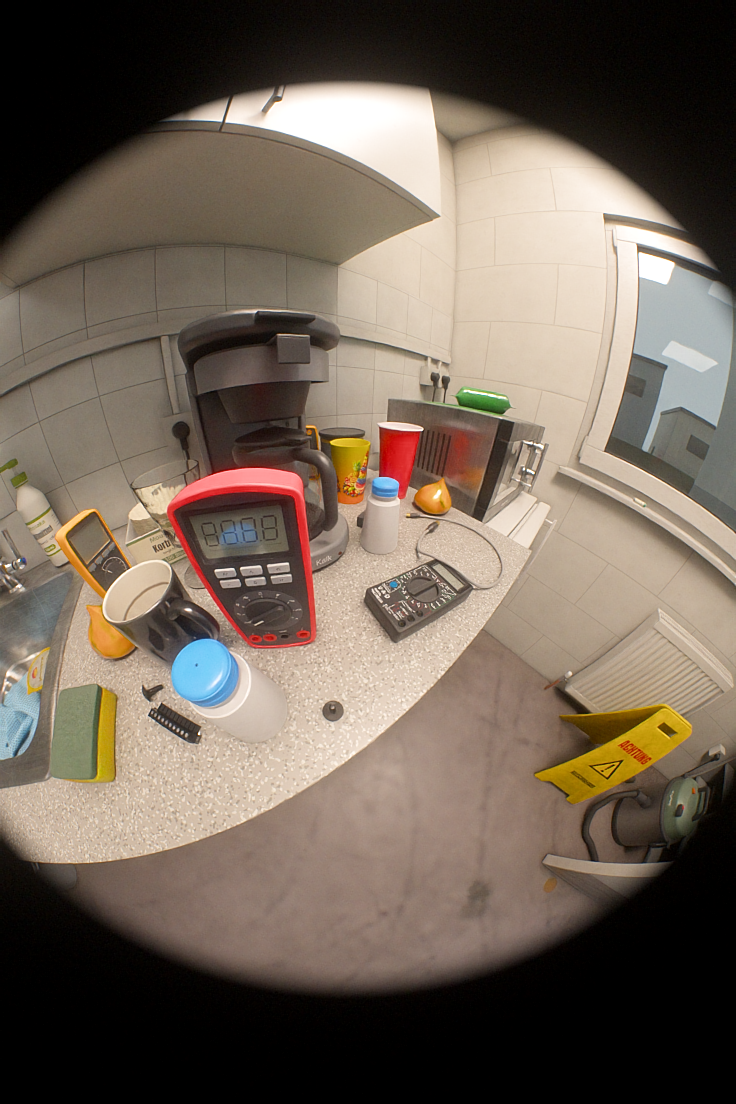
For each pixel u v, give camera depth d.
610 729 0.401
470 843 0.342
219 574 0.140
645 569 0.411
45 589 0.234
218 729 0.142
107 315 0.173
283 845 0.376
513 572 0.305
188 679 0.089
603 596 0.569
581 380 0.423
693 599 0.242
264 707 0.126
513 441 0.380
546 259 0.262
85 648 0.168
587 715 0.506
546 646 0.834
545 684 0.831
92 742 0.079
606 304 0.227
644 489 0.376
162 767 0.102
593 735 0.493
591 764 0.329
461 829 0.399
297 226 0.199
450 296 0.584
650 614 0.398
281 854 0.345
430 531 0.386
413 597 0.243
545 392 0.543
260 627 0.187
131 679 0.158
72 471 0.272
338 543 0.305
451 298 0.593
